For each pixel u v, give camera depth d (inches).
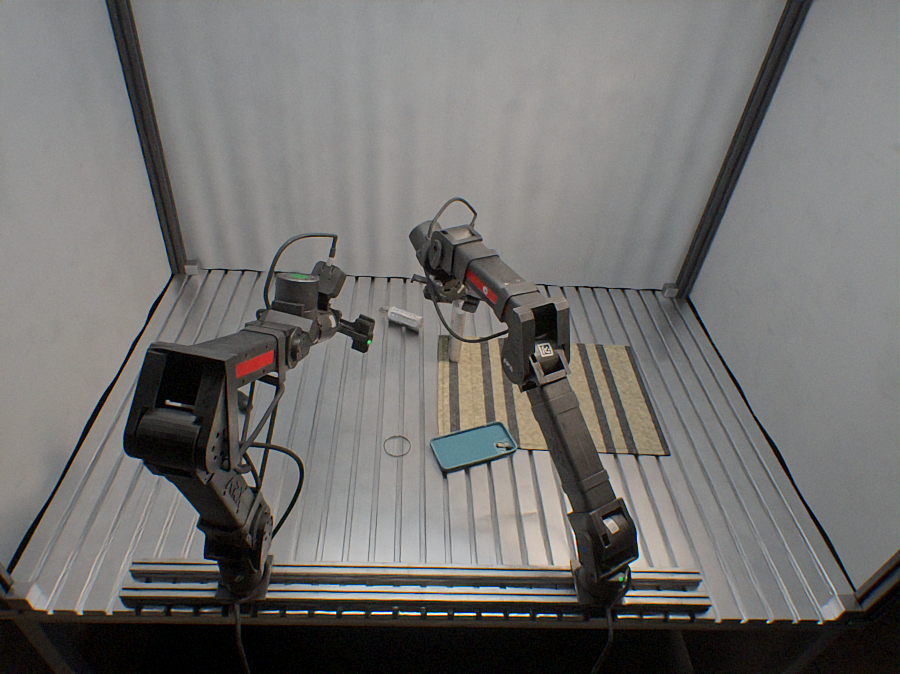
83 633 62.97
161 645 54.22
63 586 34.19
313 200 54.66
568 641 57.11
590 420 46.89
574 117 50.50
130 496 39.49
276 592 34.13
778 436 46.20
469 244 38.39
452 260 39.20
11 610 33.01
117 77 45.43
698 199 55.52
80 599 33.75
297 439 43.54
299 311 33.85
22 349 35.25
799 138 44.98
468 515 40.24
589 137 51.47
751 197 50.95
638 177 53.99
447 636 56.65
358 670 53.80
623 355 53.24
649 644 57.44
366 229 56.84
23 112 34.37
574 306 58.67
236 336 28.66
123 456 41.88
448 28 46.02
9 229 33.83
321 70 47.69
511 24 45.89
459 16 45.47
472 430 44.99
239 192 54.19
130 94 47.20
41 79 36.05
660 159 53.10
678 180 54.23
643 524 40.13
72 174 39.87
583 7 45.21
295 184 53.63
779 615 35.94
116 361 47.11
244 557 31.84
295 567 35.35
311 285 34.32
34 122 35.46
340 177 53.47
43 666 60.30
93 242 42.97
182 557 36.19
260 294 56.50
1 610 32.98
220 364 23.32
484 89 48.85
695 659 65.46
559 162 52.98
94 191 42.73
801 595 37.03
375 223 56.31
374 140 51.26
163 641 54.49
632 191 54.87
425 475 41.92
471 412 46.62
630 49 47.18
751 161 51.31
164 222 54.36
